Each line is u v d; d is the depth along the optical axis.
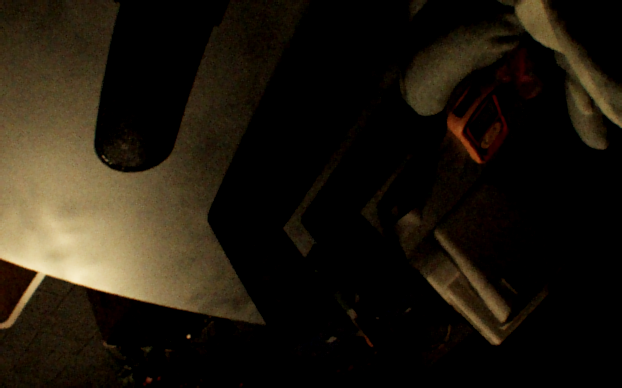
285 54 0.234
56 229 0.215
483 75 0.255
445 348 0.621
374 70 0.292
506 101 0.486
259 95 0.246
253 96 0.243
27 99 0.154
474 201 0.620
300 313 0.228
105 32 0.159
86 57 0.161
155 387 0.519
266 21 0.210
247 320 0.467
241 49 0.214
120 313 0.631
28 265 0.216
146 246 0.277
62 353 1.067
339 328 0.248
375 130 0.348
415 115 0.314
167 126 0.212
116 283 0.283
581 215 8.248
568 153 4.053
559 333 3.719
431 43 0.214
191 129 0.232
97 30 0.156
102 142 0.194
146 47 0.170
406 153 0.411
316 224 0.362
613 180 8.072
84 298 0.970
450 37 0.203
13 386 1.007
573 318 3.686
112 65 0.169
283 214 0.354
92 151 0.199
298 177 0.329
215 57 0.208
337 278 0.428
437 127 0.321
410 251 0.660
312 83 0.265
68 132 0.181
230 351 0.684
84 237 0.234
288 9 0.212
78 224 0.224
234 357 0.608
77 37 0.152
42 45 0.142
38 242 0.211
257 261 0.258
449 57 0.209
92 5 0.146
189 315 0.608
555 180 4.650
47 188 0.193
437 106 0.256
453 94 0.387
